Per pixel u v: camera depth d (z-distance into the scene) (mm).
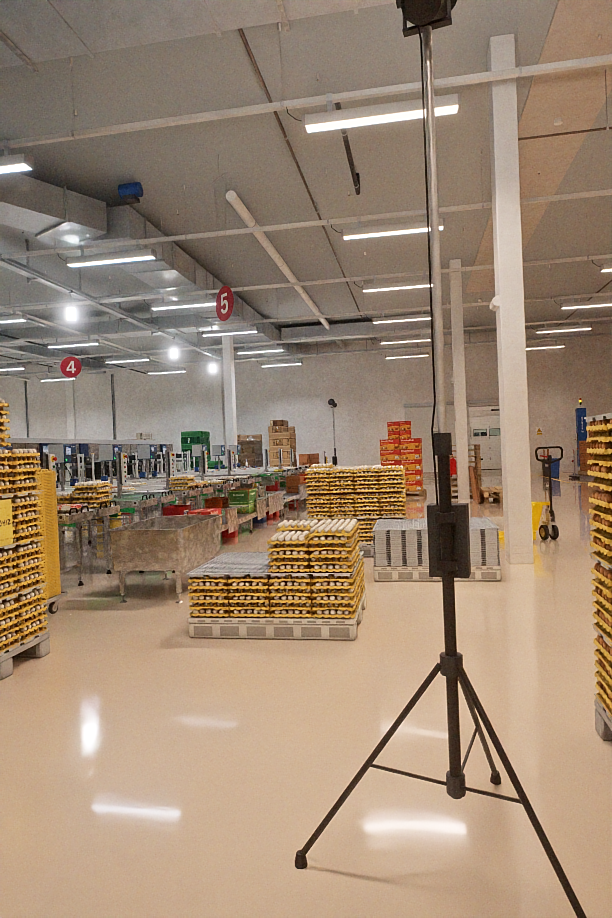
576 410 22443
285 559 4294
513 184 6540
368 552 7379
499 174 6564
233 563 4741
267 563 4689
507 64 6530
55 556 5222
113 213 10016
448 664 1903
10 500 3830
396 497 7323
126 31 5275
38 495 5028
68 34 5284
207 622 4366
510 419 6587
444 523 1914
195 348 20160
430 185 1911
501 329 6590
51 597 5201
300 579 4247
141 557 5463
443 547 1919
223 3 4993
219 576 4347
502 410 6705
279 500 12132
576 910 1558
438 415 1921
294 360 22929
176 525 6575
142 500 6919
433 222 1909
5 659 3727
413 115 6019
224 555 5117
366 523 7419
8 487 3816
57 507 5535
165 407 26313
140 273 11969
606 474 2473
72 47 5452
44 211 9012
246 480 11239
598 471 2578
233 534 9562
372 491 7416
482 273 15554
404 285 12457
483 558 5862
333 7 5089
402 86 5992
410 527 6120
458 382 14416
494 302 6639
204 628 4371
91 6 4968
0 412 3833
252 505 10387
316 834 1932
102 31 5263
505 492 6717
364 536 7413
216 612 4368
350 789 1929
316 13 5151
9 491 3902
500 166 6560
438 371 1915
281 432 22273
